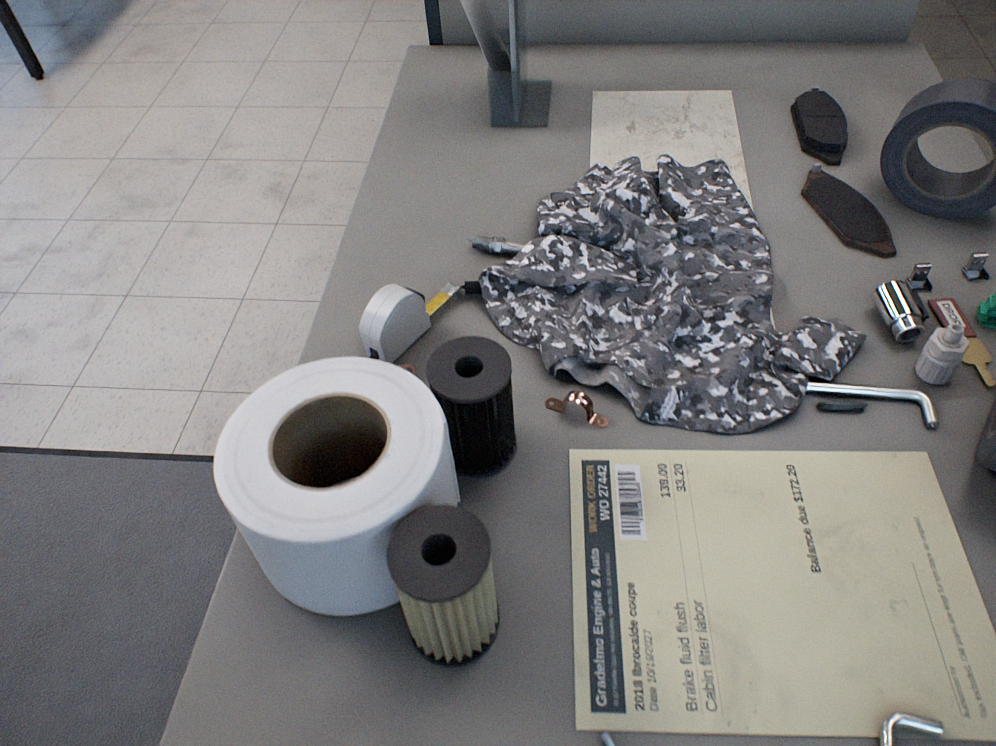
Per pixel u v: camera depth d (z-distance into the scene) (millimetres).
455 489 595
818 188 837
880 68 1006
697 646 526
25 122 2620
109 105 2662
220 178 2339
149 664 1363
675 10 1051
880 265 763
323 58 2799
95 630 1410
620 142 928
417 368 708
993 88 730
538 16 1074
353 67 2744
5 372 1857
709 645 526
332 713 512
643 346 691
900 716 482
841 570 557
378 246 827
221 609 564
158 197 2291
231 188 2302
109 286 2041
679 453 629
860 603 540
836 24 1044
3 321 1975
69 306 1998
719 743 487
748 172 875
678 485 610
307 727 507
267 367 1821
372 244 829
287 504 493
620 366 675
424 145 948
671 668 518
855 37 1054
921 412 645
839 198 824
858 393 654
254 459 518
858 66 1012
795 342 678
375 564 511
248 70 2770
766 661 518
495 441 603
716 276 752
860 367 680
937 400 652
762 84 995
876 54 1030
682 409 653
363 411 559
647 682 513
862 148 892
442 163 921
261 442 527
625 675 516
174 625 1408
